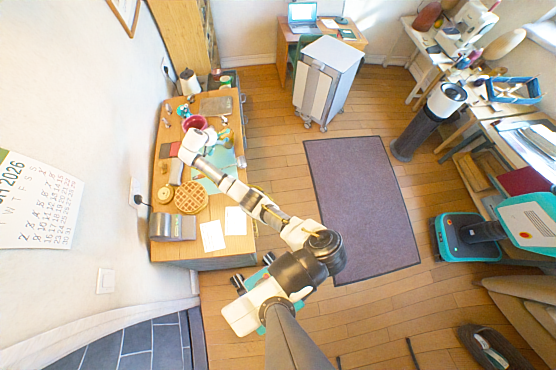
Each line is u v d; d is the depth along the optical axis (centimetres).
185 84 158.6
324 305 181.1
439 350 165.9
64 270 55.9
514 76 195.2
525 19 193.4
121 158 93.4
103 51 82.9
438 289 185.1
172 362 157.3
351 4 224.5
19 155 49.7
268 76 284.0
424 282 187.8
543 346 155.4
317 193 220.6
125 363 156.3
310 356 12.5
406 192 224.7
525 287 150.8
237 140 135.3
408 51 291.2
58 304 54.1
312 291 55.0
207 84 177.0
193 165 91.6
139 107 114.2
